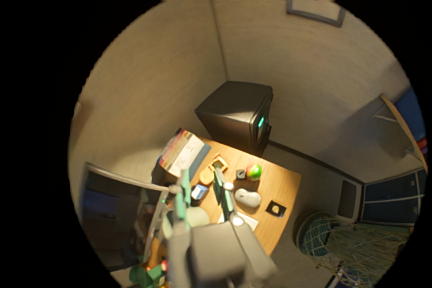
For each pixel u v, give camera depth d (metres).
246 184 0.404
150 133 0.301
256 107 0.415
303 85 0.452
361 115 0.352
